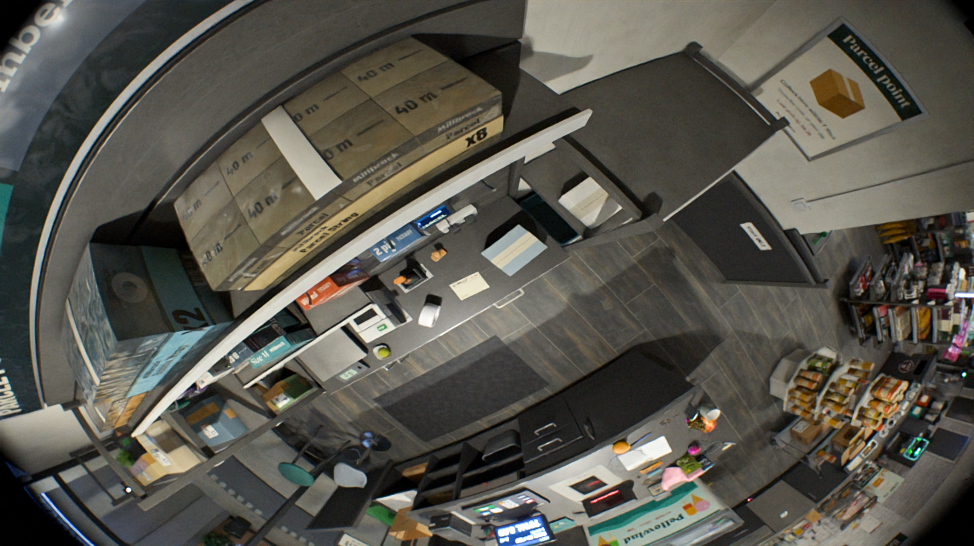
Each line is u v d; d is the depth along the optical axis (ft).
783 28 1.401
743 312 6.675
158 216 0.645
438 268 3.849
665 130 1.787
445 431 6.465
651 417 3.684
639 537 4.096
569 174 3.101
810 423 5.158
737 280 5.846
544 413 5.667
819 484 3.875
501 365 6.610
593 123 1.788
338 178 0.617
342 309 2.486
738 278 5.787
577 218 3.064
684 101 1.811
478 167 0.876
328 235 0.823
